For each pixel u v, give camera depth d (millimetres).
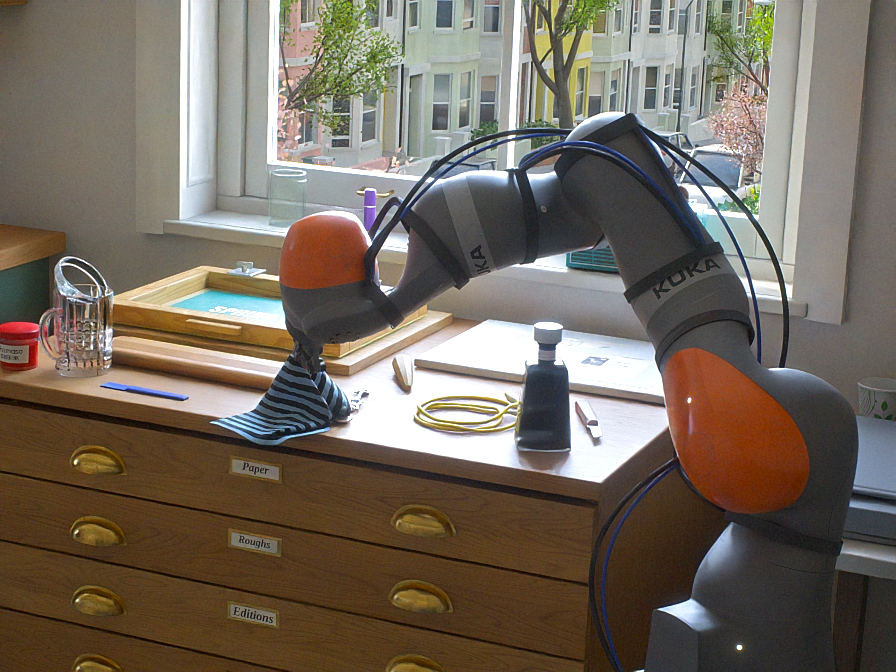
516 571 2762
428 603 2798
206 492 2939
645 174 2407
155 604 3021
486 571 2775
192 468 2940
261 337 3218
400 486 2802
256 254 3729
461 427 2857
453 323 3510
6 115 3892
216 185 3881
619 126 2466
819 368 3331
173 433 2944
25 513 3085
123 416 2956
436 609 2798
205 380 3080
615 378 3127
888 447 2994
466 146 2537
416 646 2848
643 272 2451
